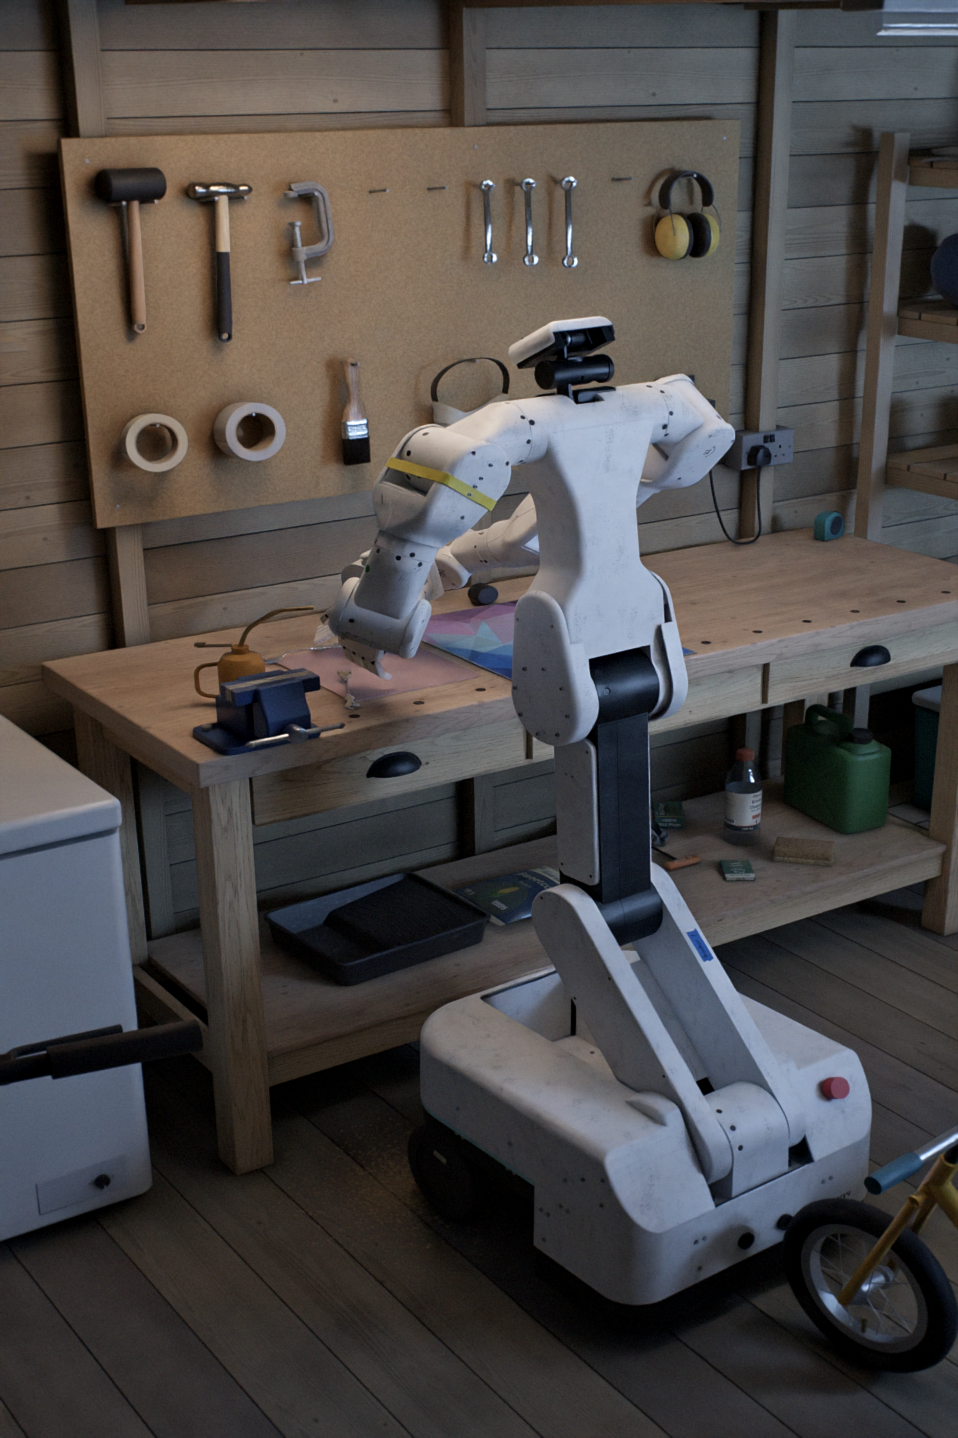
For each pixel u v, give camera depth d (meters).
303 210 3.411
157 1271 3.066
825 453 4.398
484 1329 2.927
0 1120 3.004
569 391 2.763
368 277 3.526
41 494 3.384
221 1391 2.793
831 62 4.040
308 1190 3.281
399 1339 2.905
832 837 4.165
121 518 3.411
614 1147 2.784
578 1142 2.811
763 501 4.275
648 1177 2.799
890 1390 2.794
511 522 3.134
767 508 4.288
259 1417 2.741
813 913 3.971
